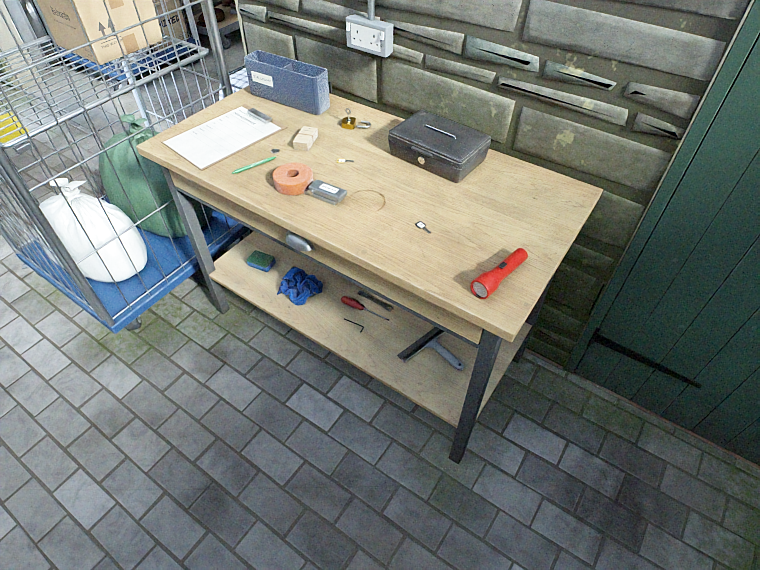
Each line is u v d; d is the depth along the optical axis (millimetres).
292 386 1839
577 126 1266
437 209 1262
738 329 1352
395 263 1130
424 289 1076
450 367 1603
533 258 1141
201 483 1593
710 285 1319
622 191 1309
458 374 1585
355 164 1398
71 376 1864
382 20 1408
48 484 1585
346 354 1637
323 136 1500
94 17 1520
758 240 1172
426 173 1368
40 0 1593
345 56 1559
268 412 1766
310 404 1788
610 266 1481
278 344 1968
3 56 1669
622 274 1460
